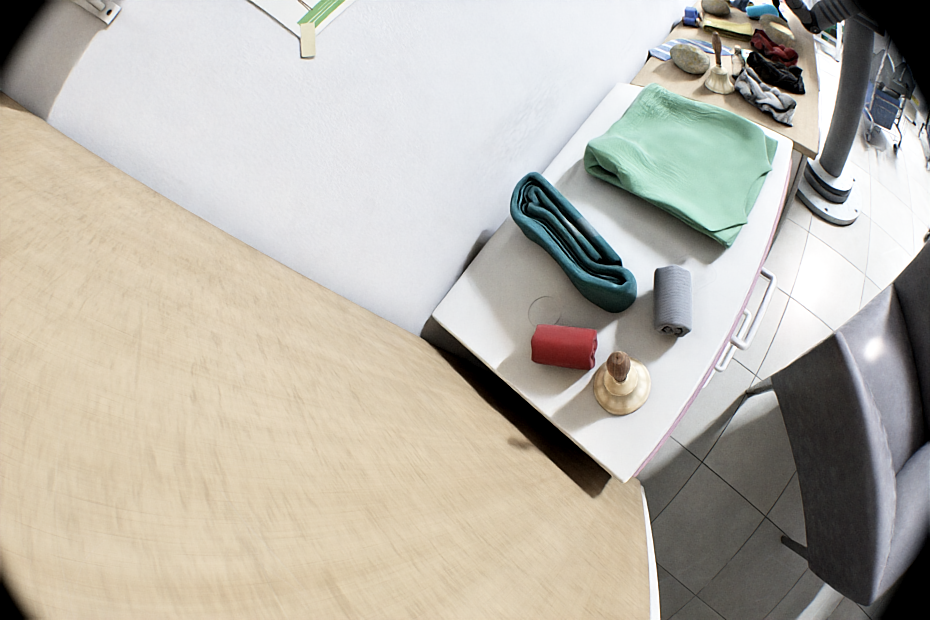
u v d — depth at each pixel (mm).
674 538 856
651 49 601
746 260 352
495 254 595
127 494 51
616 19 480
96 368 70
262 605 57
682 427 1004
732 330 371
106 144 168
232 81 236
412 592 100
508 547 172
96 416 58
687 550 805
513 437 436
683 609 693
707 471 888
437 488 192
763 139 340
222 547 66
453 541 149
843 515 241
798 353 793
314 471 131
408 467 193
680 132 444
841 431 304
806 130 322
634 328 424
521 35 406
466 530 166
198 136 247
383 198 452
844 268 694
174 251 187
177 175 253
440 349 681
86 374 64
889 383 269
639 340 415
